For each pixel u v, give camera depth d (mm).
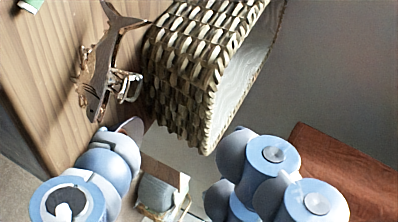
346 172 681
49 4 276
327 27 670
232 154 146
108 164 147
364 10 607
